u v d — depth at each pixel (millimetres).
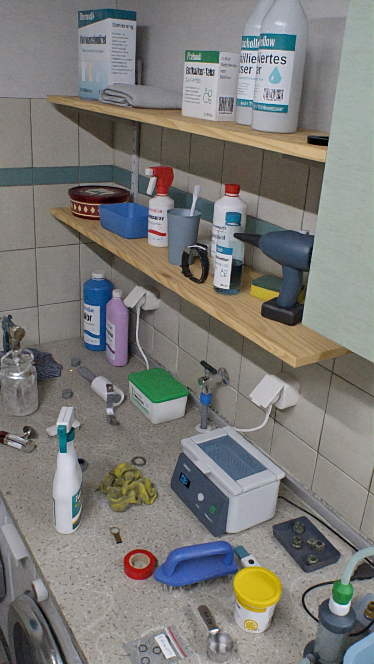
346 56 704
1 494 1365
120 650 1007
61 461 1208
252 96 1119
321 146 893
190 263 1406
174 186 1677
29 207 1888
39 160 1849
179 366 1823
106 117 1729
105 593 1115
